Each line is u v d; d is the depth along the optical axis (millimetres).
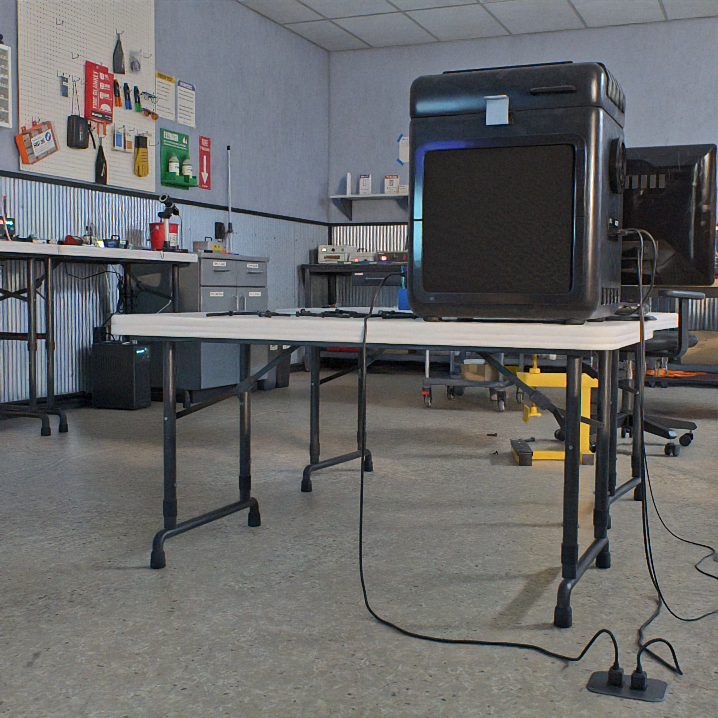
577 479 2045
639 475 3194
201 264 5796
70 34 5479
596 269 1911
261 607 2123
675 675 1766
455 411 5623
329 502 3180
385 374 8068
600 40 7797
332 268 8083
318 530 2808
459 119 1988
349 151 8672
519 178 1943
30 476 3572
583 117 1889
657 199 2253
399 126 8481
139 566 2428
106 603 2140
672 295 4016
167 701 1635
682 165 2231
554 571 2417
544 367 8092
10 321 5120
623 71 7744
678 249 2252
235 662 1809
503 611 2111
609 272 2026
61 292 5487
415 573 2389
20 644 1890
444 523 2907
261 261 6497
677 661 1717
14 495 3243
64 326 5522
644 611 2120
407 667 1792
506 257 1963
